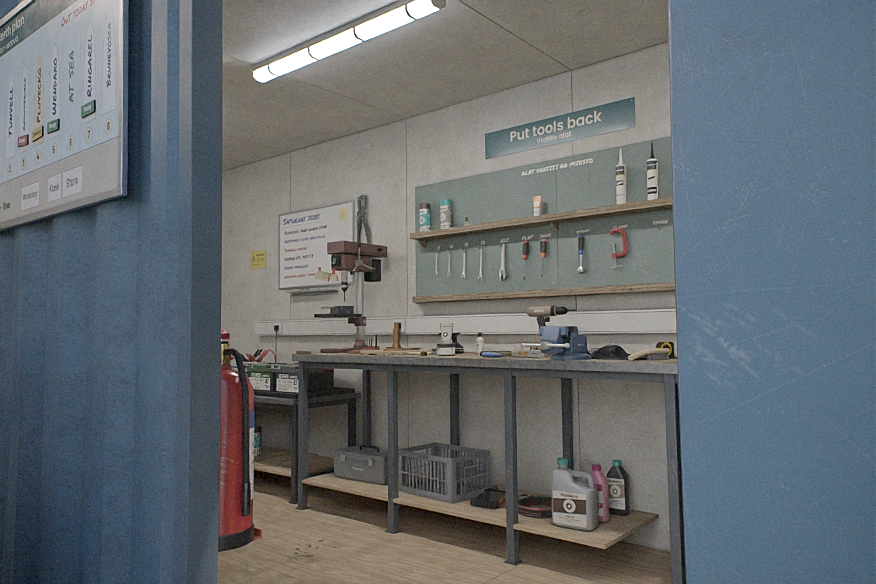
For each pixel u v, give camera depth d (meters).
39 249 1.885
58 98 1.747
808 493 0.497
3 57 2.016
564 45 3.178
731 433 0.543
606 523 2.920
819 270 0.495
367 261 4.088
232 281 5.407
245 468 1.455
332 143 4.679
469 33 3.038
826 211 0.492
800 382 0.503
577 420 3.379
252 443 1.510
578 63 3.394
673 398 2.483
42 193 1.794
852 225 0.479
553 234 3.484
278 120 4.250
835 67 0.491
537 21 2.930
